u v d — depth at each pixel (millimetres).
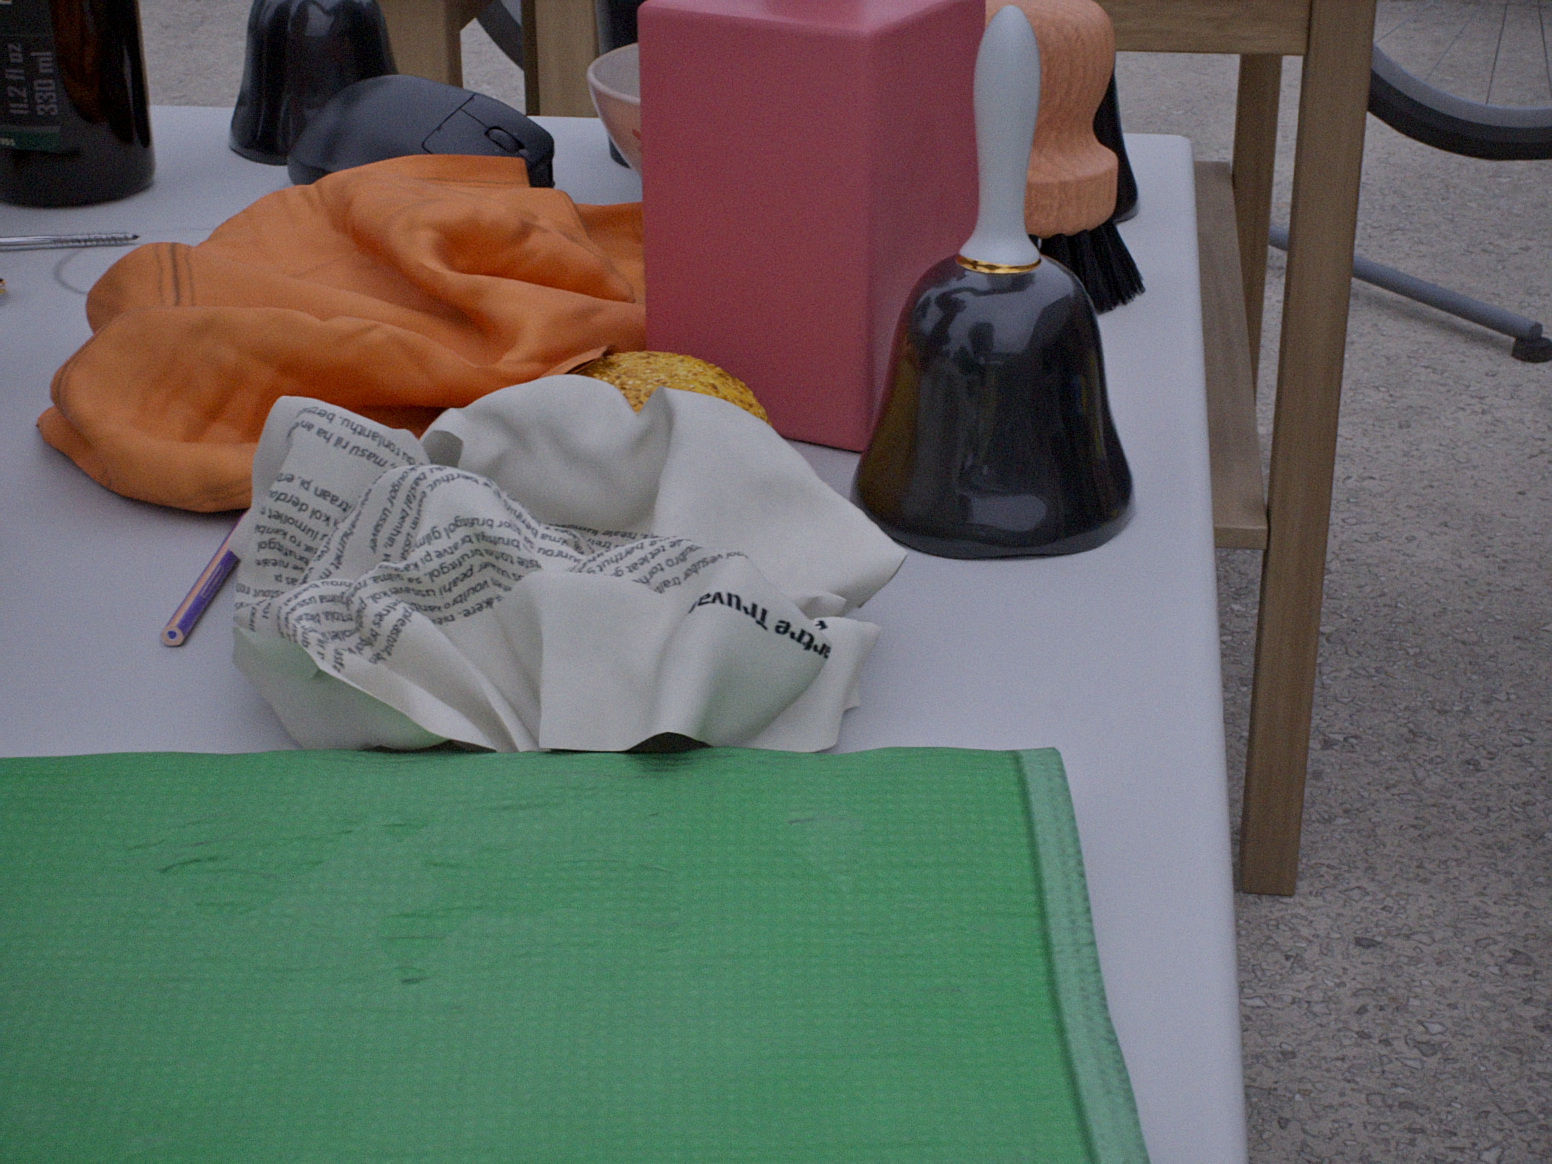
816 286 744
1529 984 1828
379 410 776
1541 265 3342
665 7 736
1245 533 1820
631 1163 441
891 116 725
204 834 531
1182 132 3959
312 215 880
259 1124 451
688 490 625
